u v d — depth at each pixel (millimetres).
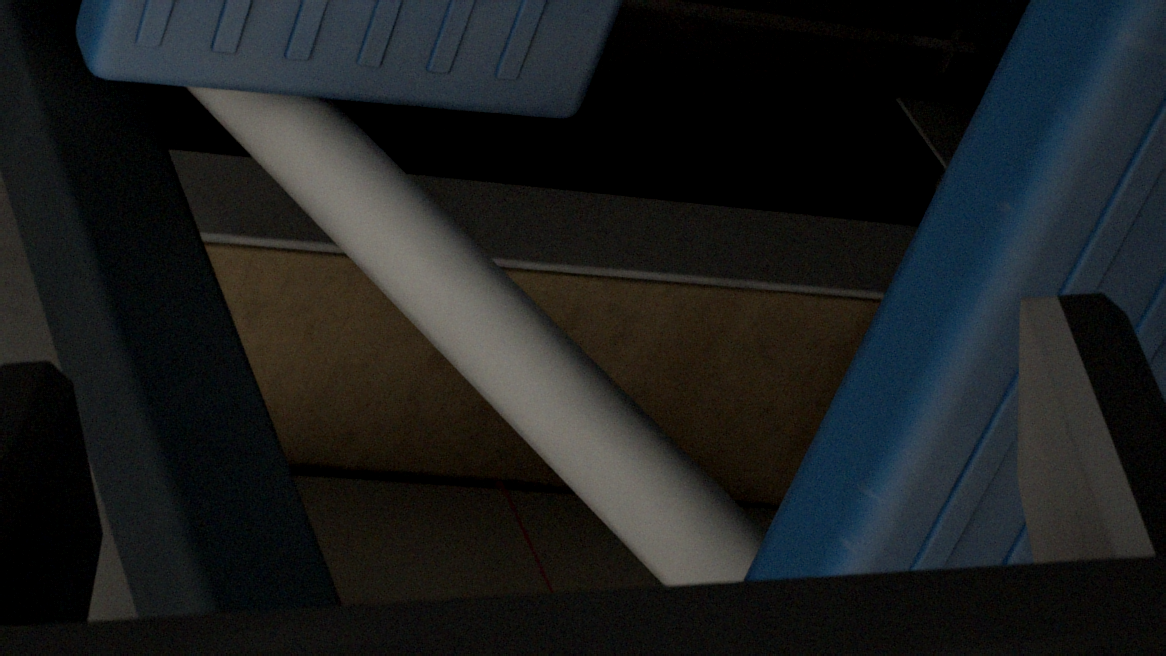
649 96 937
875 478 411
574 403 556
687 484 543
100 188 611
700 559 534
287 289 761
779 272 836
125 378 564
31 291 689
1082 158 376
